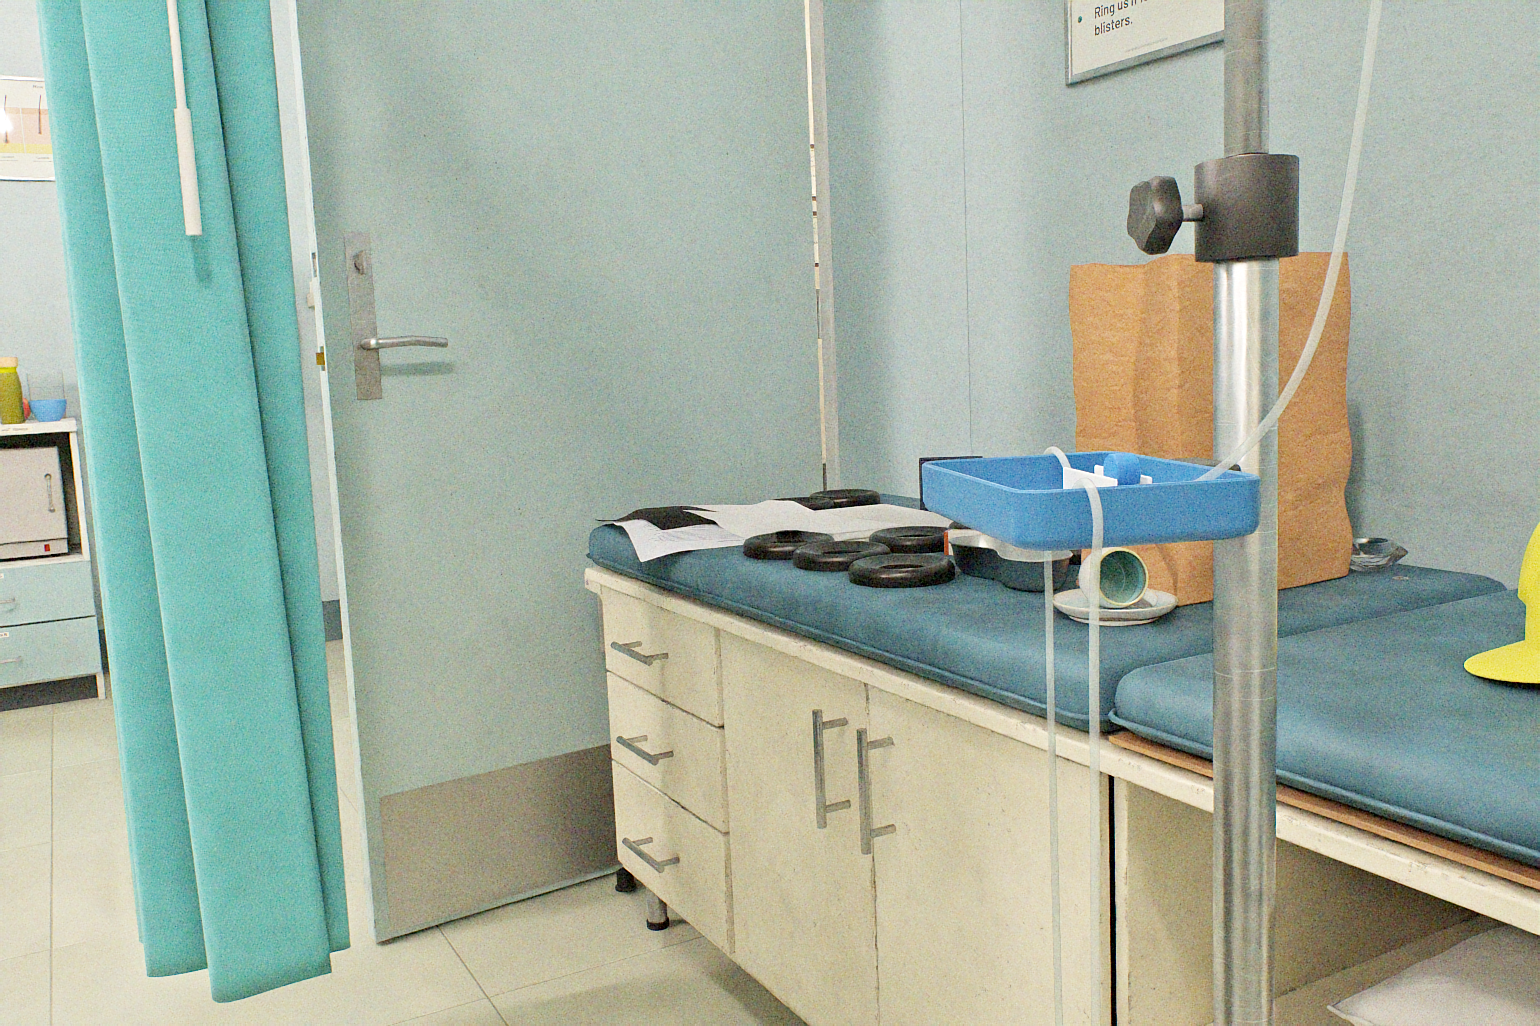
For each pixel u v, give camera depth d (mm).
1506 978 1082
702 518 1967
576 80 2288
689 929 2219
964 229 2204
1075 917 1179
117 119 1253
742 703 1737
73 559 3912
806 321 2616
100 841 2764
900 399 2421
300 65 2022
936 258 2281
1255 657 590
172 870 1454
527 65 2234
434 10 2134
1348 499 1596
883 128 2383
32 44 4096
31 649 3863
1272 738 598
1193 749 1021
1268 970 611
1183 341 1279
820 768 1486
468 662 2257
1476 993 1071
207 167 1307
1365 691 985
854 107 2459
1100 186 1913
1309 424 1377
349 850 2651
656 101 2383
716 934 1887
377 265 2113
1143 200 568
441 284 2177
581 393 2342
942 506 605
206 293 1314
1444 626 1182
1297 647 1129
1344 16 1536
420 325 2162
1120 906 1148
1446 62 1431
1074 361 1411
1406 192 1488
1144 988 1160
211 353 1322
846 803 1510
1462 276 1439
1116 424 1379
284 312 1405
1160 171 1809
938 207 2261
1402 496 1531
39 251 4155
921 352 2348
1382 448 1548
